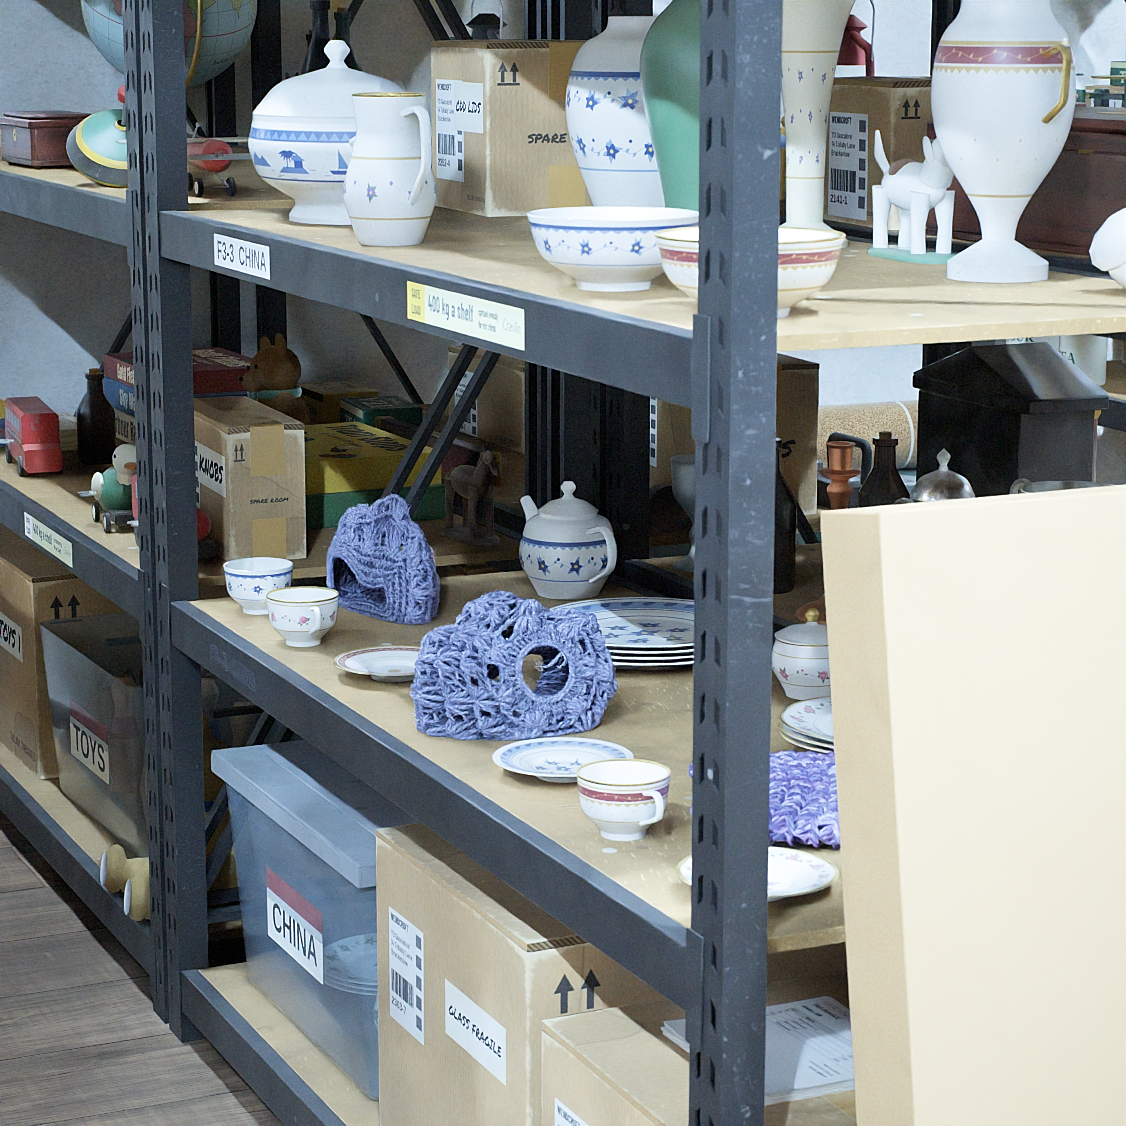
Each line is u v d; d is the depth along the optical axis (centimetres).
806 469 412.1
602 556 352.9
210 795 384.9
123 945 388.7
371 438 421.4
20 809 440.8
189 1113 341.6
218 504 381.0
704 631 216.1
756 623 213.4
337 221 323.2
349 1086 324.3
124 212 356.7
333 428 431.2
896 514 206.4
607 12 371.6
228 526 376.7
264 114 322.4
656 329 219.5
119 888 392.7
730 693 213.6
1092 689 214.2
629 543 379.3
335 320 528.1
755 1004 220.0
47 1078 352.7
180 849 359.6
